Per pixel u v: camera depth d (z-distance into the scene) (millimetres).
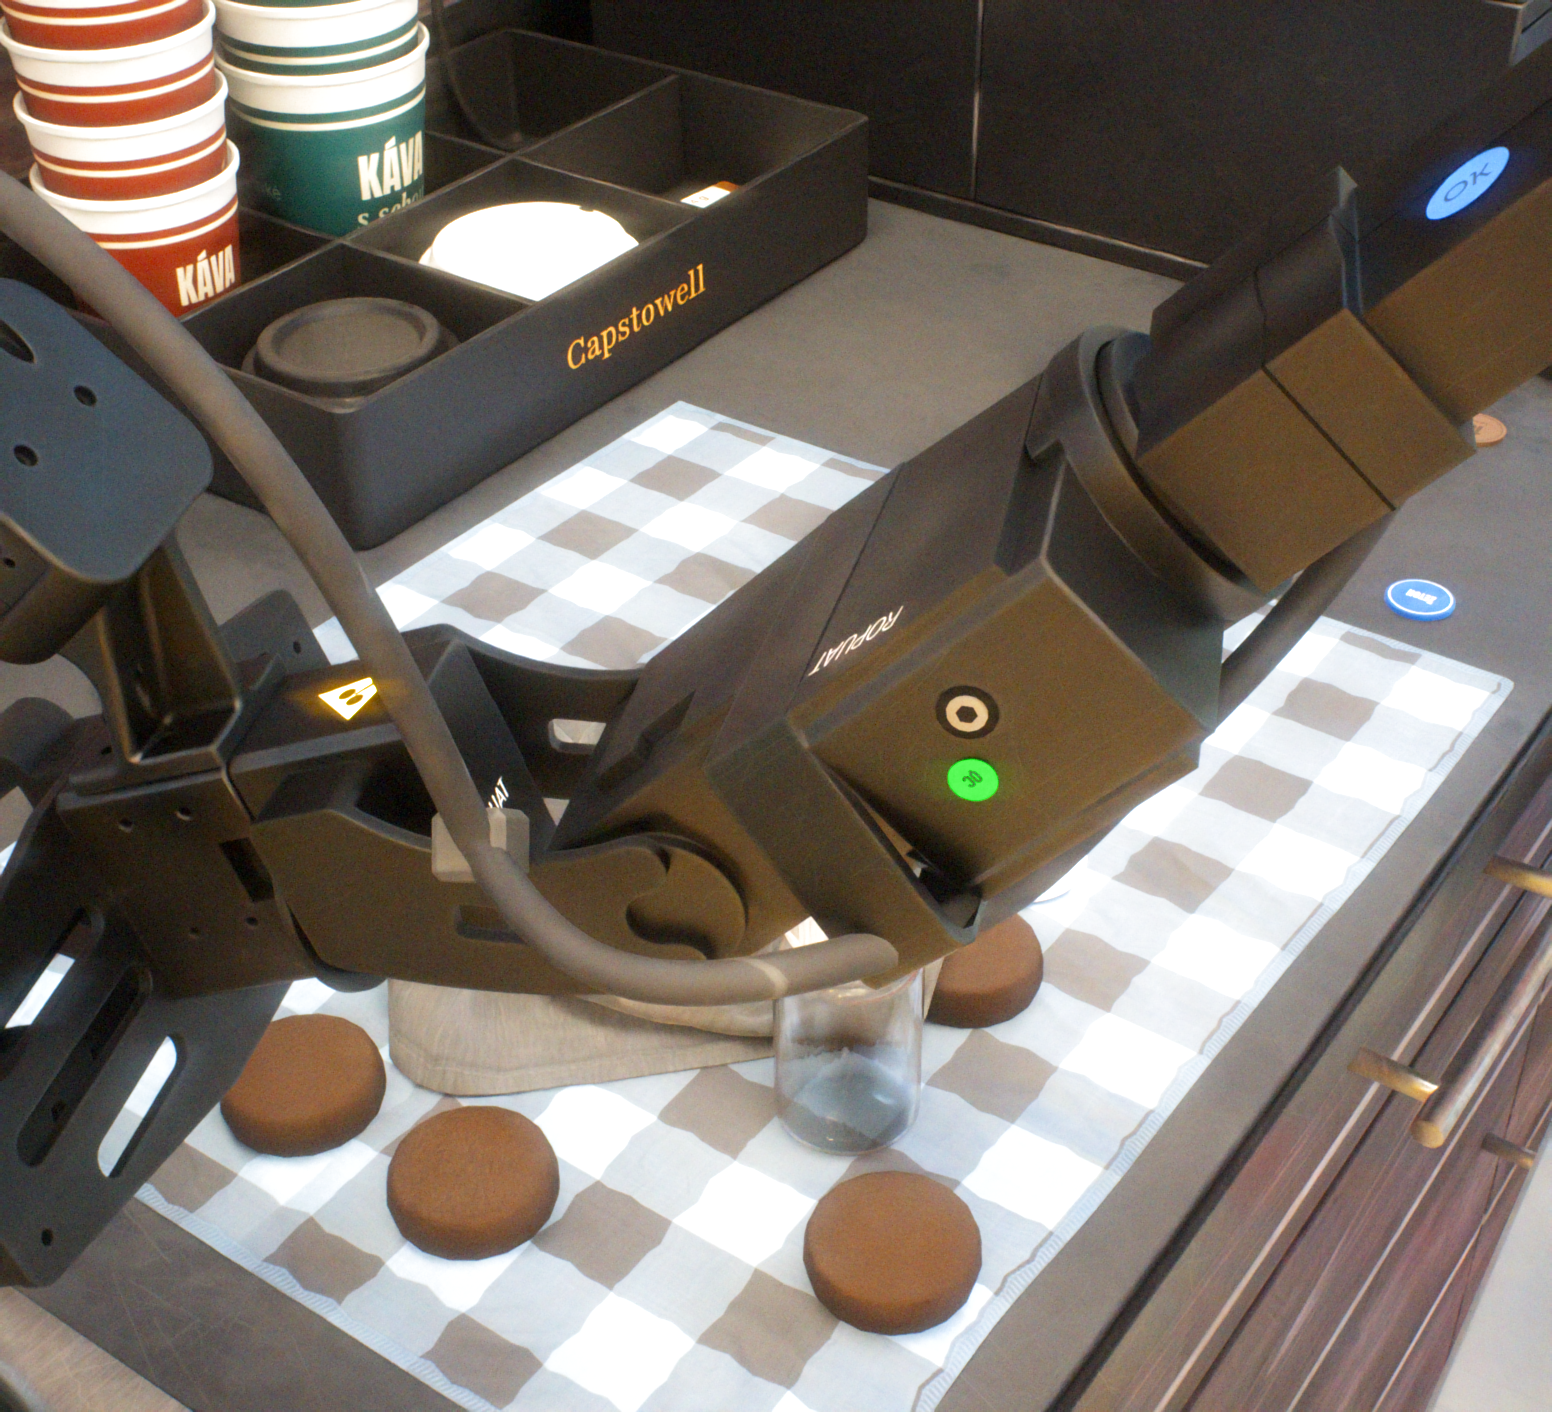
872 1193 546
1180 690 282
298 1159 576
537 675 386
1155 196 989
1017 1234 555
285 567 812
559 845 347
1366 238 288
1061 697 283
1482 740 722
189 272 872
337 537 291
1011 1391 518
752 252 960
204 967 388
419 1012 598
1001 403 325
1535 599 790
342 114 911
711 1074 601
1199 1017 617
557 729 664
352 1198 565
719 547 820
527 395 863
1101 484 293
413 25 923
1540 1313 489
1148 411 296
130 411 358
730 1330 532
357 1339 530
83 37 808
